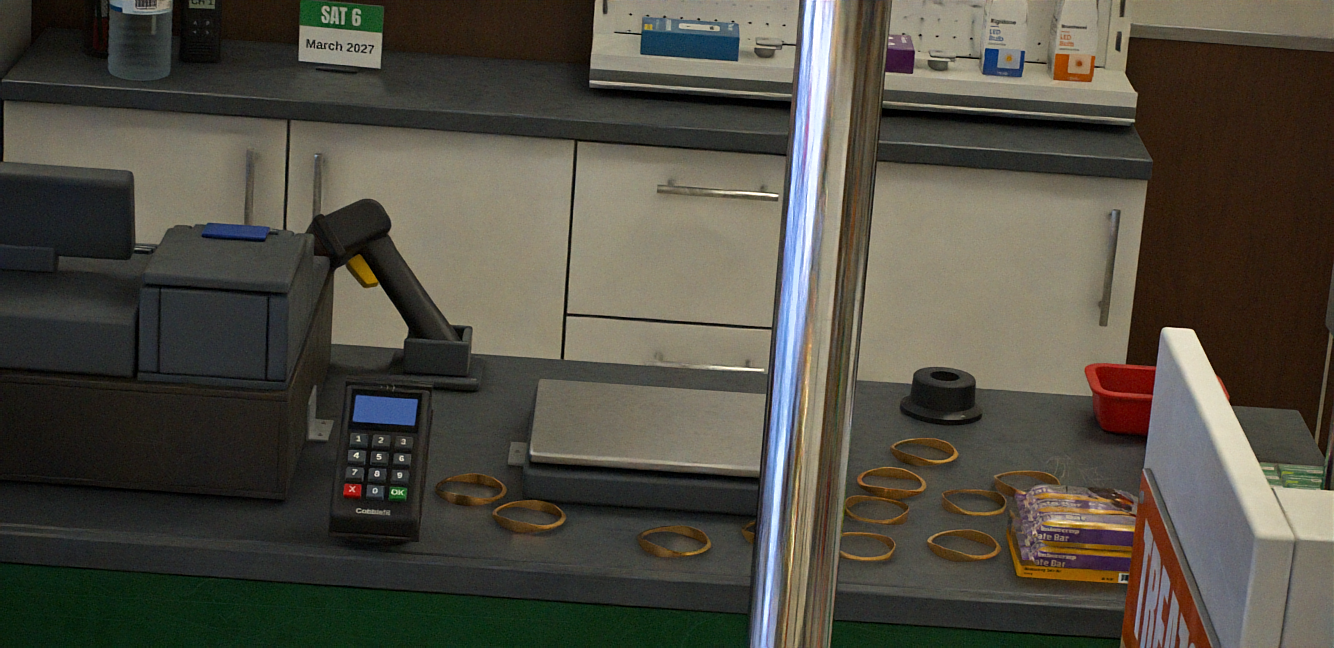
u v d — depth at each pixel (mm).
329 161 4474
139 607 2999
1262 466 3133
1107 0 4679
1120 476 3334
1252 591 1400
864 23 1101
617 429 3211
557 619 3000
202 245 3131
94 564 2982
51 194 3125
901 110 4621
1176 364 1619
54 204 3131
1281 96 4765
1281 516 1414
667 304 4535
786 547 1159
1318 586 1399
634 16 4690
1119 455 3396
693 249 4510
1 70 4540
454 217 4498
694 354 4557
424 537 3036
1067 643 3005
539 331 4548
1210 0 4726
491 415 3376
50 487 3088
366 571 2982
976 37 4697
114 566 2982
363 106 4435
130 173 3137
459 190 4486
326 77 4565
